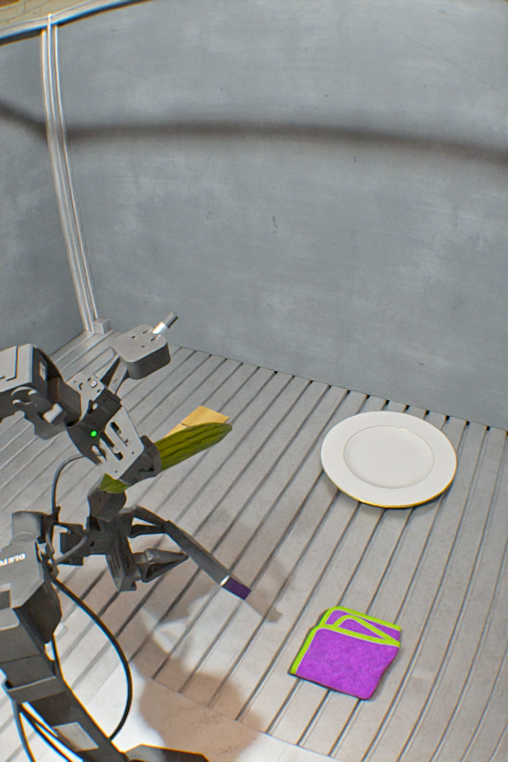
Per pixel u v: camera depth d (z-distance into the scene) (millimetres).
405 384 1153
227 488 1001
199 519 941
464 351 1041
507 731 556
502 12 625
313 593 817
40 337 1373
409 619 750
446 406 1132
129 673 474
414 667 680
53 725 343
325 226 1039
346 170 952
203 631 754
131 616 785
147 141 1114
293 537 900
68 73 1092
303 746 589
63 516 949
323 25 800
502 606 746
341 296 1111
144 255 1307
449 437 1084
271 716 633
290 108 929
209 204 1136
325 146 943
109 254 1363
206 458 1070
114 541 677
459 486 970
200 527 935
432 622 741
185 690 680
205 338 1364
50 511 968
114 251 1348
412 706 626
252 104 958
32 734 575
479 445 1058
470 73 737
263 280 1182
